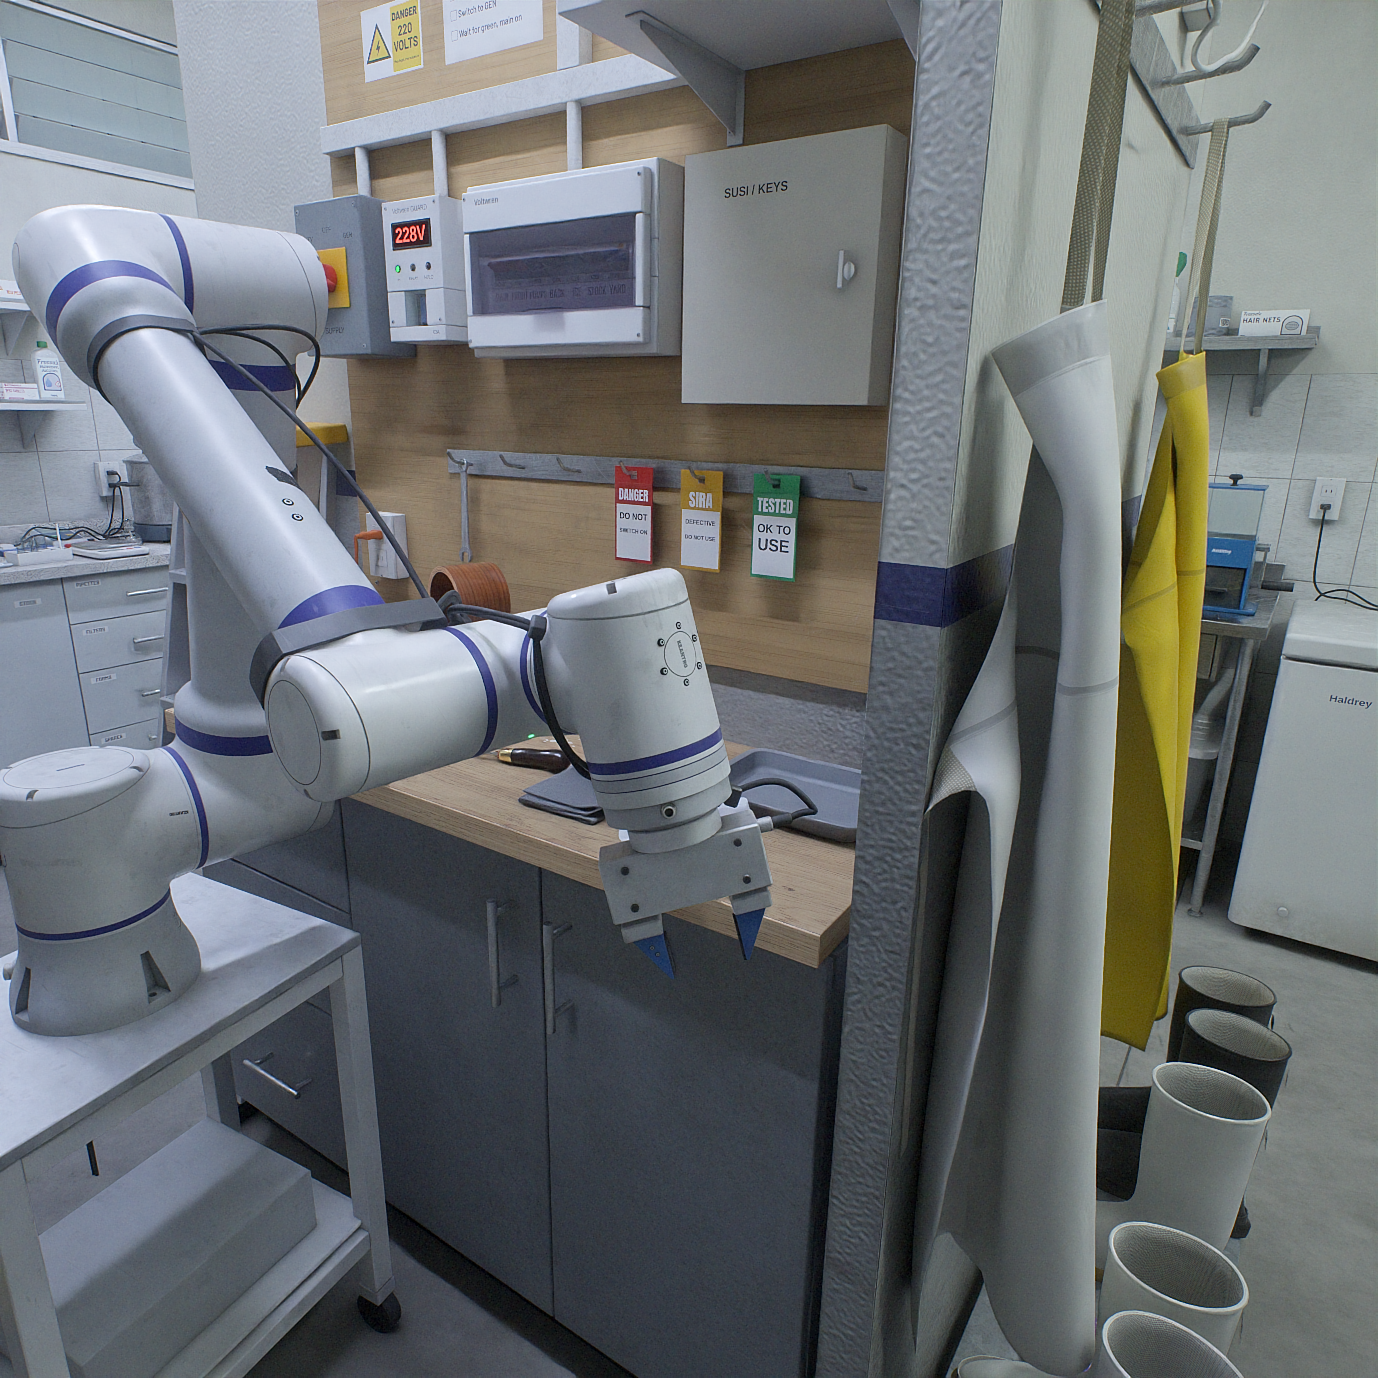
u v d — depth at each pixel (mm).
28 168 3052
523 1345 1424
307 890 1467
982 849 882
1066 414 720
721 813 1095
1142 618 1335
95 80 4542
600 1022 1152
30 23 4290
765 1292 1098
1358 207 2577
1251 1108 1282
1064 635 764
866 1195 956
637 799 633
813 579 1289
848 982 907
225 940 1240
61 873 1016
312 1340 1427
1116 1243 1080
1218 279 2792
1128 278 1153
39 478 3232
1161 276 1334
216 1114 1497
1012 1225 965
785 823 687
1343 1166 1791
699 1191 1121
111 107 4618
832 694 1328
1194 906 2684
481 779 1283
